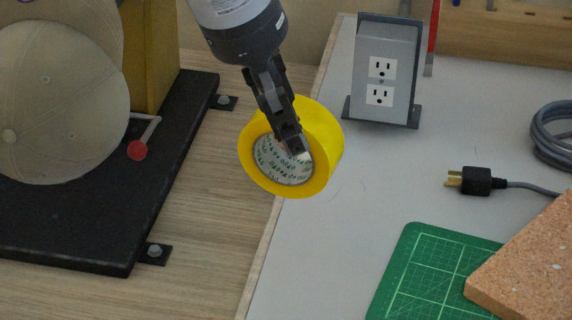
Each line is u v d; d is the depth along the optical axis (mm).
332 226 1149
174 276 1221
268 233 1137
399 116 1260
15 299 1183
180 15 1645
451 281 1078
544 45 1413
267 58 902
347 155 1257
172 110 1462
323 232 1140
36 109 1077
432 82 1396
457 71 1420
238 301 1190
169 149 1387
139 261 1235
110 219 1267
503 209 1181
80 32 1140
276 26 893
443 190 1206
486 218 1167
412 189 1206
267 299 1054
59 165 1116
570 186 1219
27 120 1079
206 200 1337
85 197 1300
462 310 1044
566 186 1219
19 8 1143
